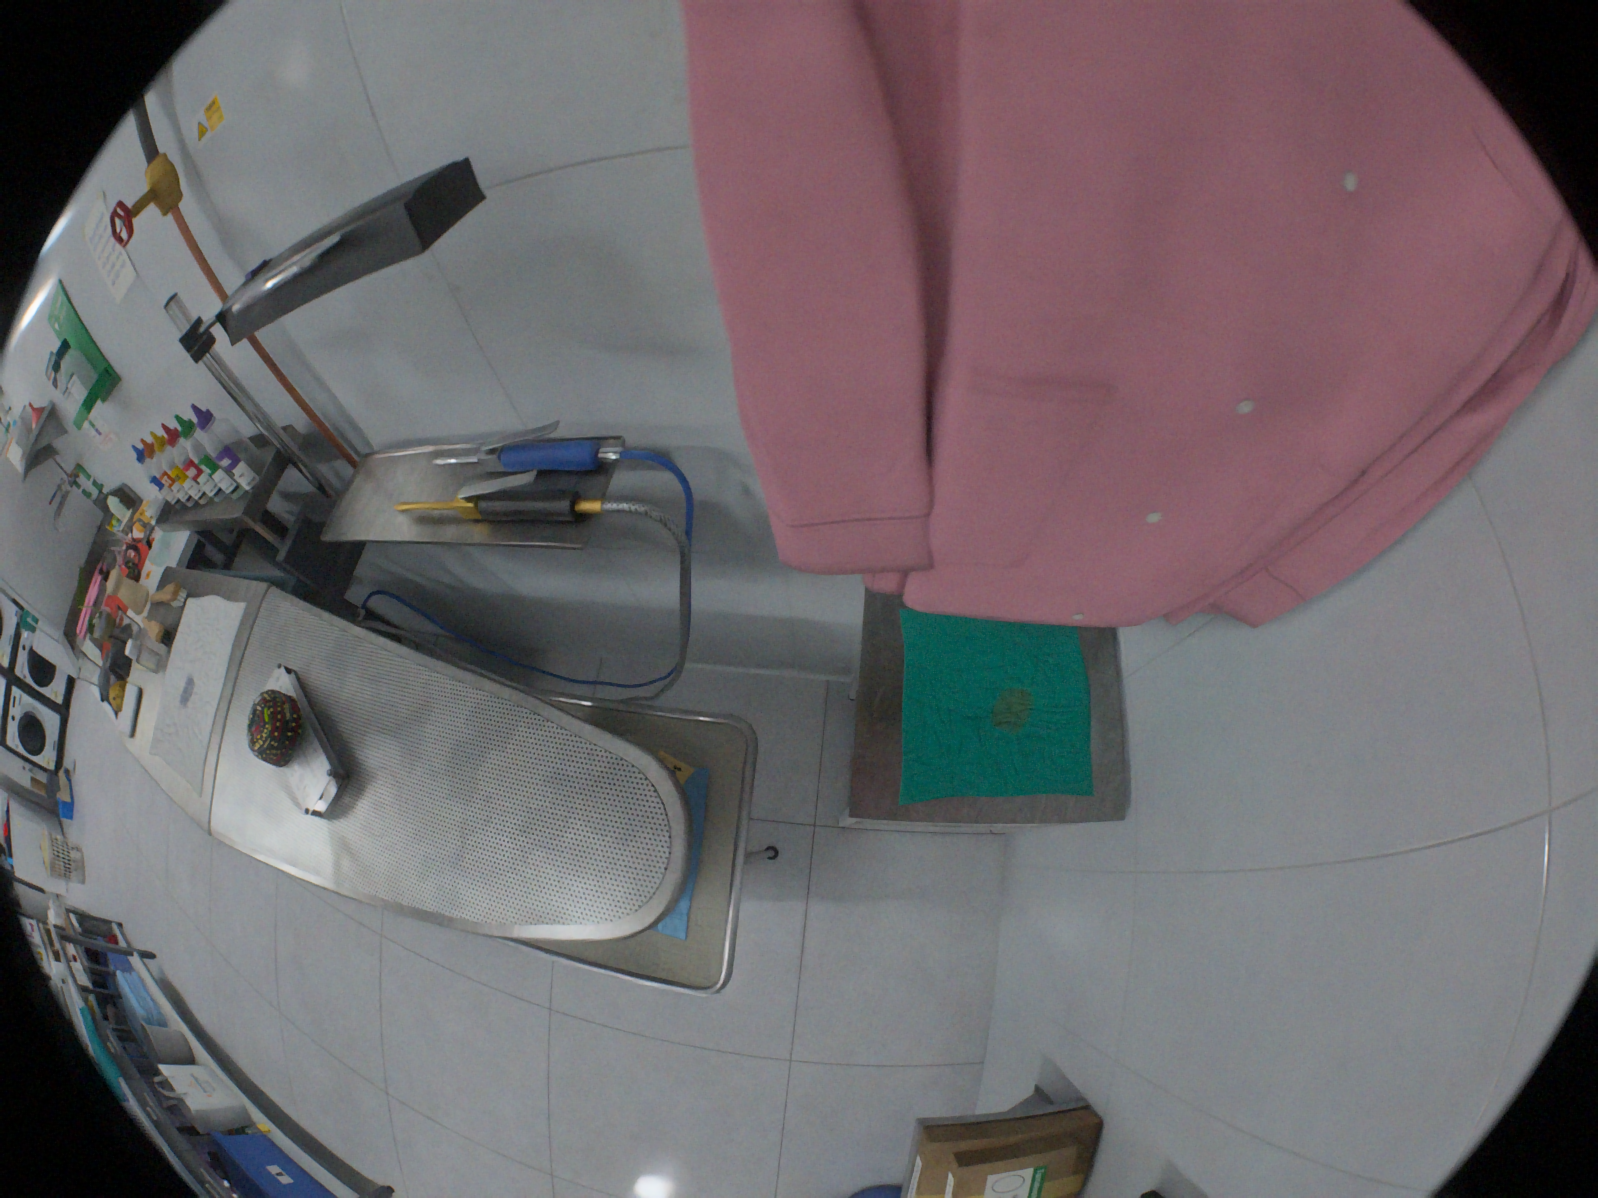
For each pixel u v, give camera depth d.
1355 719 0.285
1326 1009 0.204
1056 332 0.175
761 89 0.102
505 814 0.354
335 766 0.354
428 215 0.204
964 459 0.251
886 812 0.657
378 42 0.111
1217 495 0.259
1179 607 0.397
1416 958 0.136
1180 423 0.212
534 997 0.987
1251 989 0.310
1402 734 0.226
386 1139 0.647
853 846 1.181
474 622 1.249
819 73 0.096
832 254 0.160
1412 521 0.206
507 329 0.425
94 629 0.373
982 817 0.650
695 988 0.614
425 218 0.203
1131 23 0.058
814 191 0.136
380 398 0.496
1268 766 0.393
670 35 0.185
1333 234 0.099
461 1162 0.680
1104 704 0.710
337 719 0.380
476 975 0.995
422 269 0.340
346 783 0.353
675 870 0.343
